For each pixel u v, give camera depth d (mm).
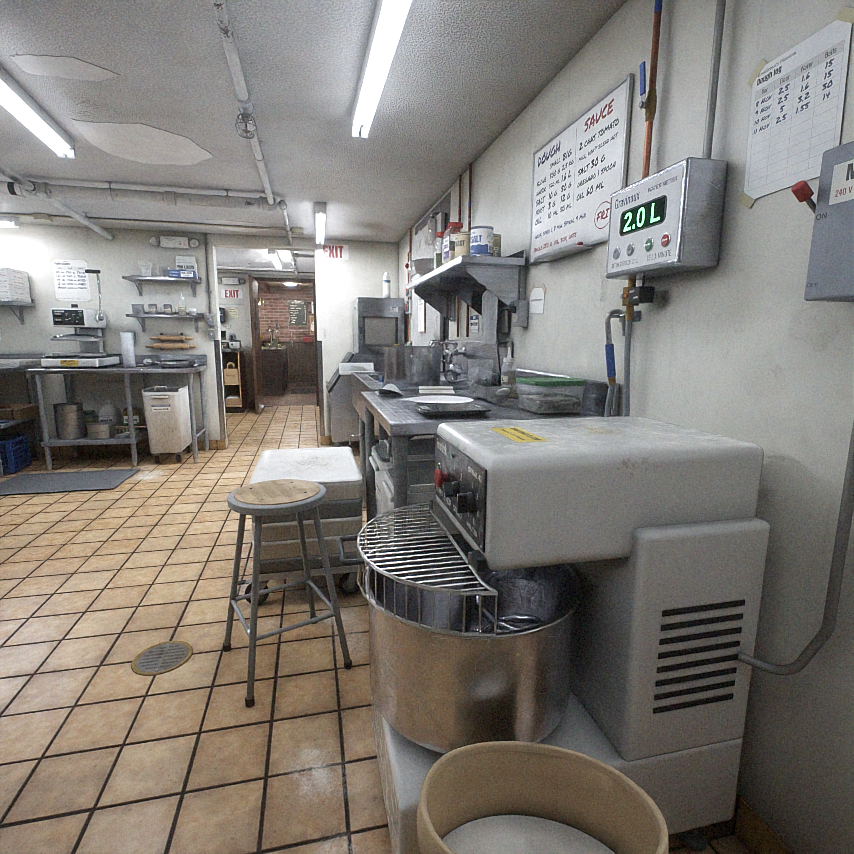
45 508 3336
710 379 1195
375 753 1384
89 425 4297
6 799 1240
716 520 989
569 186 1777
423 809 742
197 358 4886
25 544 2752
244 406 7740
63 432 4275
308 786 1281
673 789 1044
